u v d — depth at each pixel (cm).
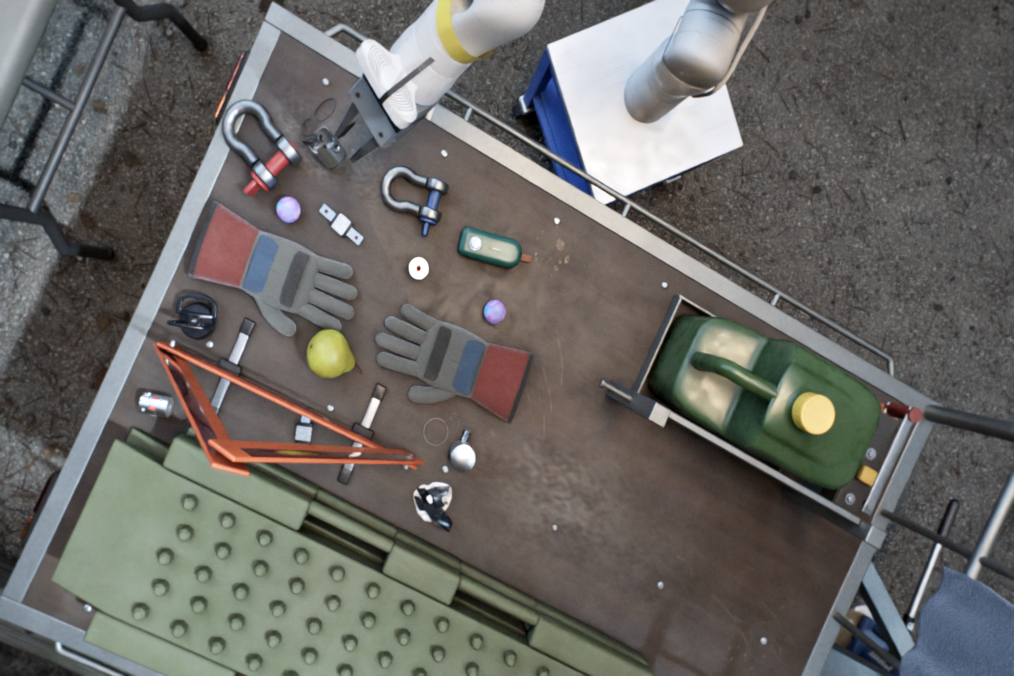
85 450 110.5
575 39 132.1
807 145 185.3
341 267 111.1
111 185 167.1
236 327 112.1
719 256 123.2
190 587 105.3
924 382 192.6
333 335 108.5
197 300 111.2
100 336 168.7
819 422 91.7
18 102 164.0
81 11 164.4
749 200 184.4
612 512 120.7
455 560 115.6
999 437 110.3
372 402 114.5
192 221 110.4
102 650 112.5
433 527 117.4
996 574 197.9
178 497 104.4
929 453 193.9
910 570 195.2
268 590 106.6
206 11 167.1
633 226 118.2
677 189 182.2
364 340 114.4
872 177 187.7
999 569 101.0
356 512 113.0
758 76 182.8
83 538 105.0
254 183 107.8
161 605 105.0
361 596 108.2
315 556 107.1
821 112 185.2
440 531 117.5
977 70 189.1
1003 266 193.1
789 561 124.7
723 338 105.7
